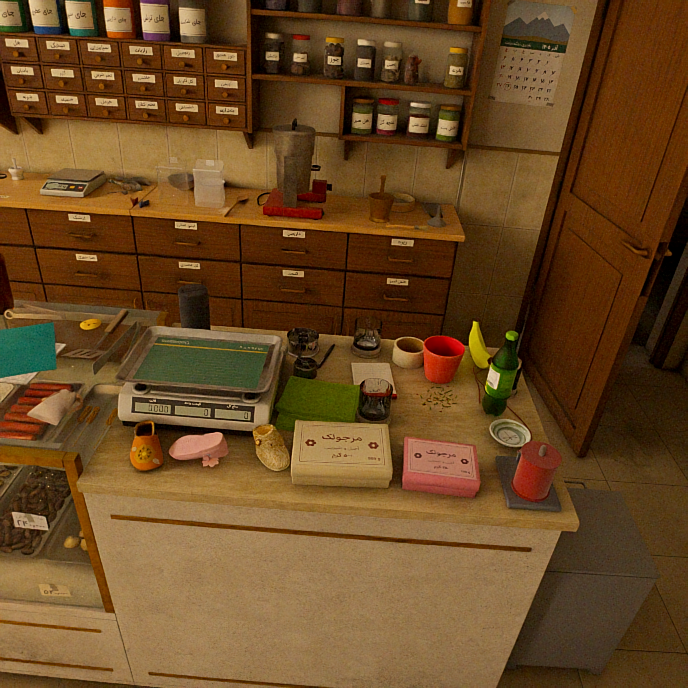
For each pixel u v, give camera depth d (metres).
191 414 1.220
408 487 1.153
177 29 2.525
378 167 2.818
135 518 1.183
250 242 2.588
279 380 1.398
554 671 1.767
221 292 2.730
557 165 2.775
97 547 1.248
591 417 2.515
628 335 2.281
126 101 2.519
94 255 2.653
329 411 1.347
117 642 1.448
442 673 1.461
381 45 2.529
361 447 1.180
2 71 2.468
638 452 2.703
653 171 2.110
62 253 2.654
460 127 2.644
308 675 1.492
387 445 1.192
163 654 1.469
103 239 2.609
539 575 1.233
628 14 2.267
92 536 1.226
